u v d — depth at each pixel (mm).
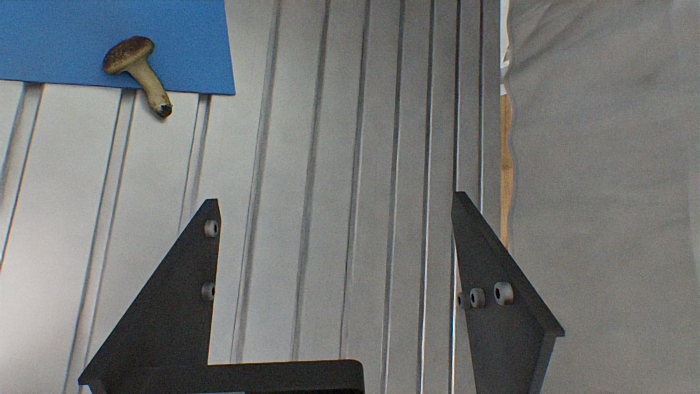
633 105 465
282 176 363
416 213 465
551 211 526
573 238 497
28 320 245
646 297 430
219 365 83
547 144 553
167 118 308
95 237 281
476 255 124
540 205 543
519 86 596
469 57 565
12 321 241
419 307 462
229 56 340
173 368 82
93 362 77
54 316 253
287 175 366
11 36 252
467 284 134
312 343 363
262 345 334
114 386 78
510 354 101
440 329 468
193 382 79
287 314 351
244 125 346
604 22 515
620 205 459
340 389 78
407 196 459
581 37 534
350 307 394
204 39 329
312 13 404
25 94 262
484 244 117
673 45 449
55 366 251
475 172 544
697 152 418
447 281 484
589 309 473
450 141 518
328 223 388
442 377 461
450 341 484
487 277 115
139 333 88
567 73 541
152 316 94
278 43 377
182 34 318
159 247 295
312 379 79
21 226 248
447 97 524
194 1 327
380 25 462
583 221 488
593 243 478
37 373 245
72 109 271
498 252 110
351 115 421
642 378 417
